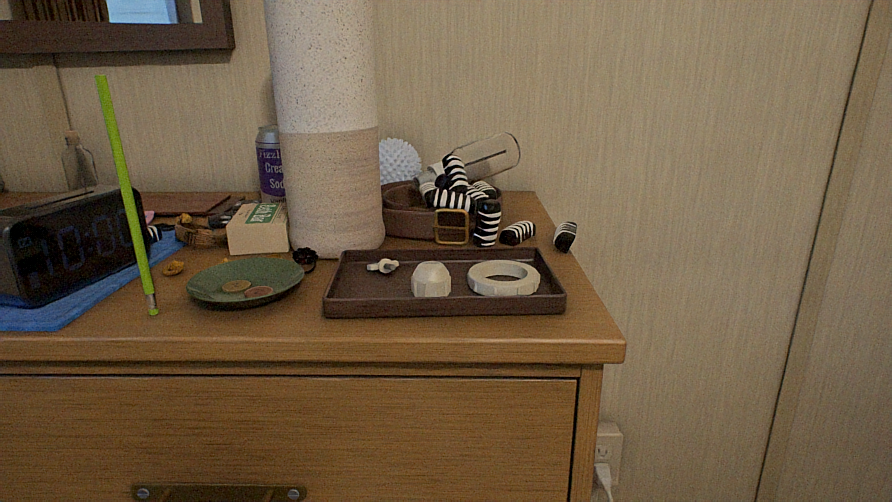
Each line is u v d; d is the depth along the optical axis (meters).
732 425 0.995
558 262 0.551
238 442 0.454
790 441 1.002
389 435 0.447
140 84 0.827
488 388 0.429
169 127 0.847
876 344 0.932
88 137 0.856
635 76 0.801
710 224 0.872
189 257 0.576
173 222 0.702
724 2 0.765
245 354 0.412
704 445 1.011
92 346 0.414
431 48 0.797
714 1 0.765
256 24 0.794
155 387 0.438
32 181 0.883
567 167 0.848
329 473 0.462
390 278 0.507
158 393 0.440
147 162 0.867
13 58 0.821
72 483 0.473
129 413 0.447
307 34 0.490
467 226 0.594
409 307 0.432
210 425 0.449
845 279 0.895
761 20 0.772
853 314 0.915
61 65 0.822
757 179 0.846
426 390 0.432
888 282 0.895
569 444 0.444
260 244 0.580
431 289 0.454
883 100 0.802
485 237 0.581
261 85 0.822
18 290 0.431
